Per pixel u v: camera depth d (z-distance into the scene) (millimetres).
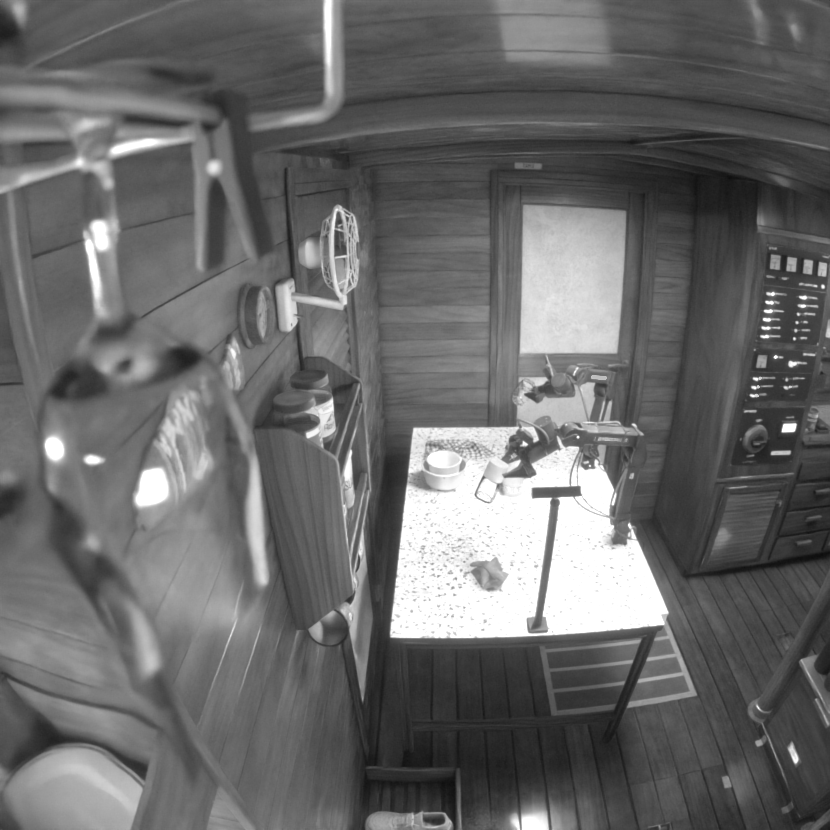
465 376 2830
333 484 857
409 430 2968
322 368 1127
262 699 766
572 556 1828
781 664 1651
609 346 2777
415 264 2593
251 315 755
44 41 162
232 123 158
